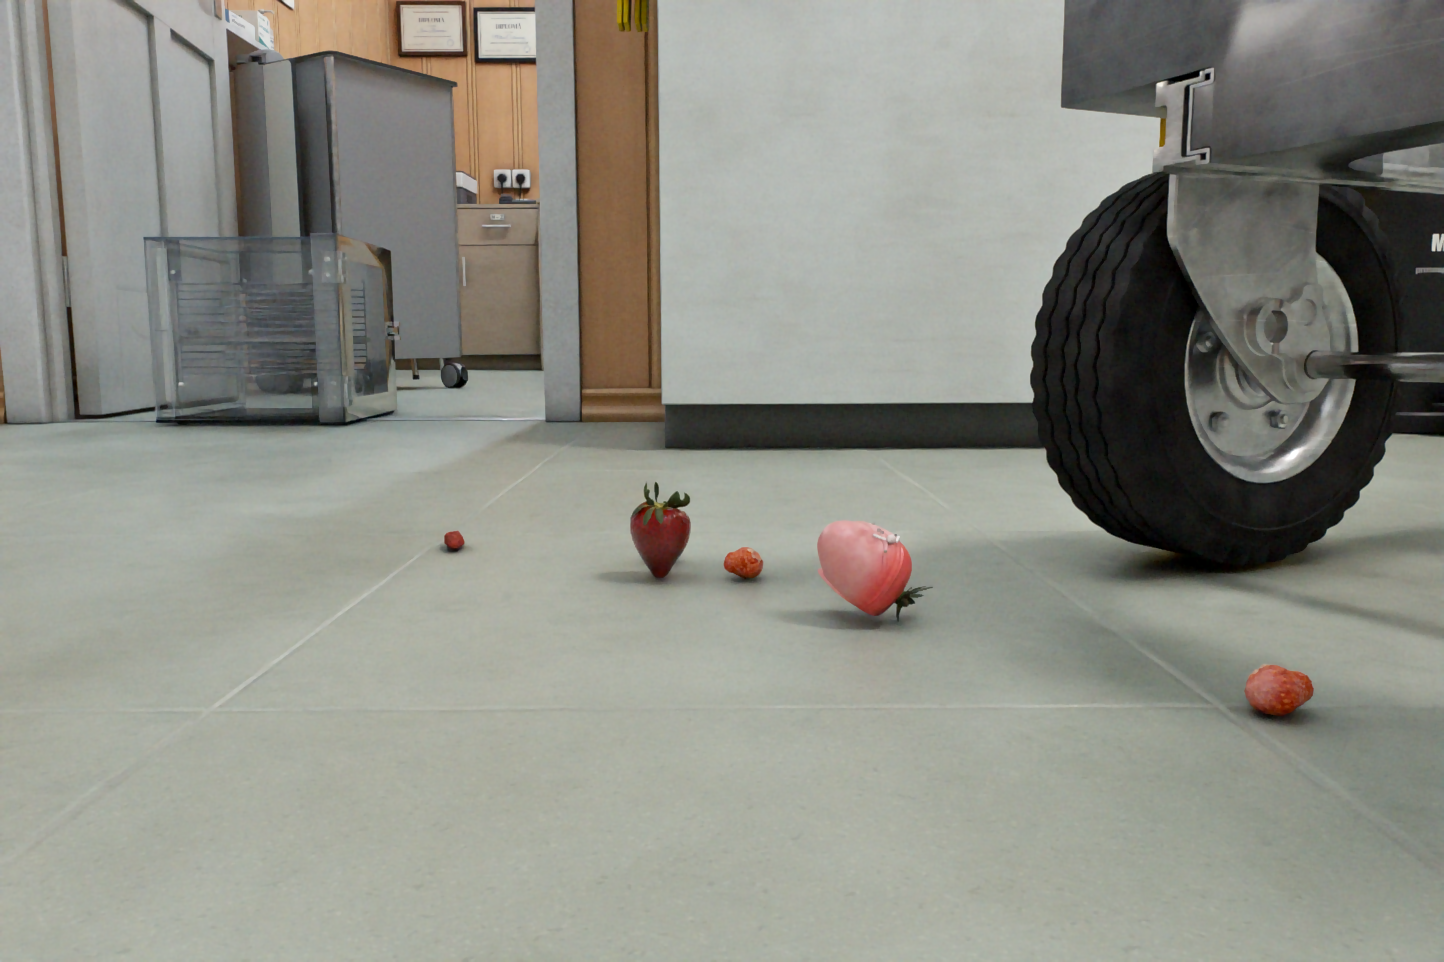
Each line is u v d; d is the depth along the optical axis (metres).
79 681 0.484
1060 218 1.397
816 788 0.365
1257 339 0.638
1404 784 0.367
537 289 5.140
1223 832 0.332
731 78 1.376
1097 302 0.651
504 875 0.307
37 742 0.411
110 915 0.287
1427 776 0.374
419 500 1.019
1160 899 0.293
